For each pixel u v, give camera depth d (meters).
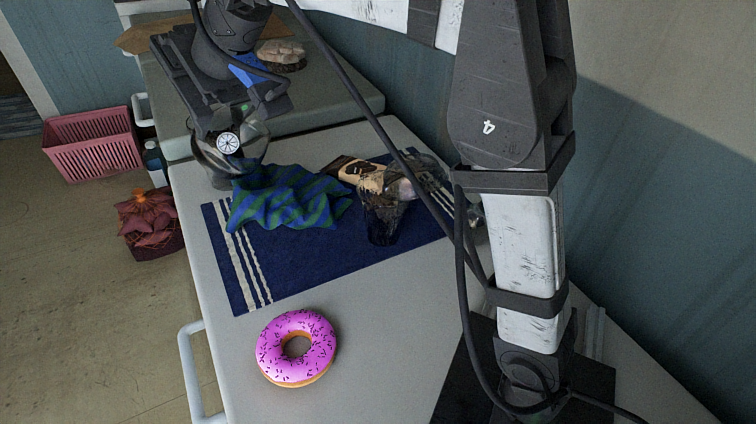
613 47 0.563
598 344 0.563
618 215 0.633
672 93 0.514
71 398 1.313
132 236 1.694
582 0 0.583
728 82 0.461
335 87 1.088
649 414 0.516
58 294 1.597
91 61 2.055
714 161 0.496
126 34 1.319
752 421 0.548
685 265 0.564
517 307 0.369
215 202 0.769
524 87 0.238
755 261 0.489
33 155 2.246
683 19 0.481
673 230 0.564
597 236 0.680
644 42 0.526
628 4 0.530
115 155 2.090
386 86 1.189
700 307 0.563
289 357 0.551
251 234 0.712
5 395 1.313
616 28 0.552
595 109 0.615
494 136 0.267
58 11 1.881
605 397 0.503
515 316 0.379
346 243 0.705
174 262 1.736
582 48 0.605
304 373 0.504
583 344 0.581
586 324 0.602
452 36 0.259
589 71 0.605
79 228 1.859
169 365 1.404
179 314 1.552
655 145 0.552
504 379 0.495
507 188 0.293
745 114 0.456
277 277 0.645
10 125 2.440
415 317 0.606
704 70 0.477
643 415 0.515
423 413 0.505
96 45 2.024
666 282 0.596
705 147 0.500
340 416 0.498
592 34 0.585
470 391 0.501
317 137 0.956
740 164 0.473
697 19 0.469
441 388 0.529
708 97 0.482
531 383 0.400
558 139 0.305
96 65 2.074
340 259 0.678
